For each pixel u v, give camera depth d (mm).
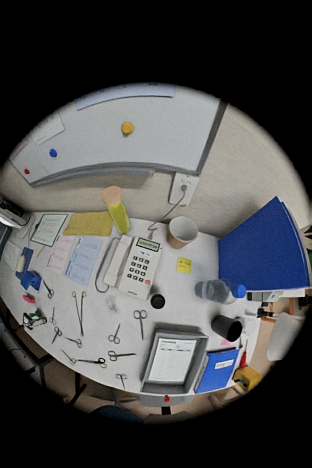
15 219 343
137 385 209
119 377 221
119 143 151
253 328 264
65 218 447
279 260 116
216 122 70
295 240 78
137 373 232
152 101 62
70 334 272
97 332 285
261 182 135
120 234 412
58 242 401
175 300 329
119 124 108
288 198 110
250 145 80
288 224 93
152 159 185
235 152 112
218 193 233
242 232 253
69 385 495
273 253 134
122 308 319
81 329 281
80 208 454
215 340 270
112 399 495
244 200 211
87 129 109
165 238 406
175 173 214
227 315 300
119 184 290
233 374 190
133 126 112
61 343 251
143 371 236
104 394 521
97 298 328
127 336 286
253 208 217
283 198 122
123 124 104
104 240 403
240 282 231
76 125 92
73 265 365
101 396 499
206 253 386
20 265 326
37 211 522
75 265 366
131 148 163
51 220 449
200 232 420
